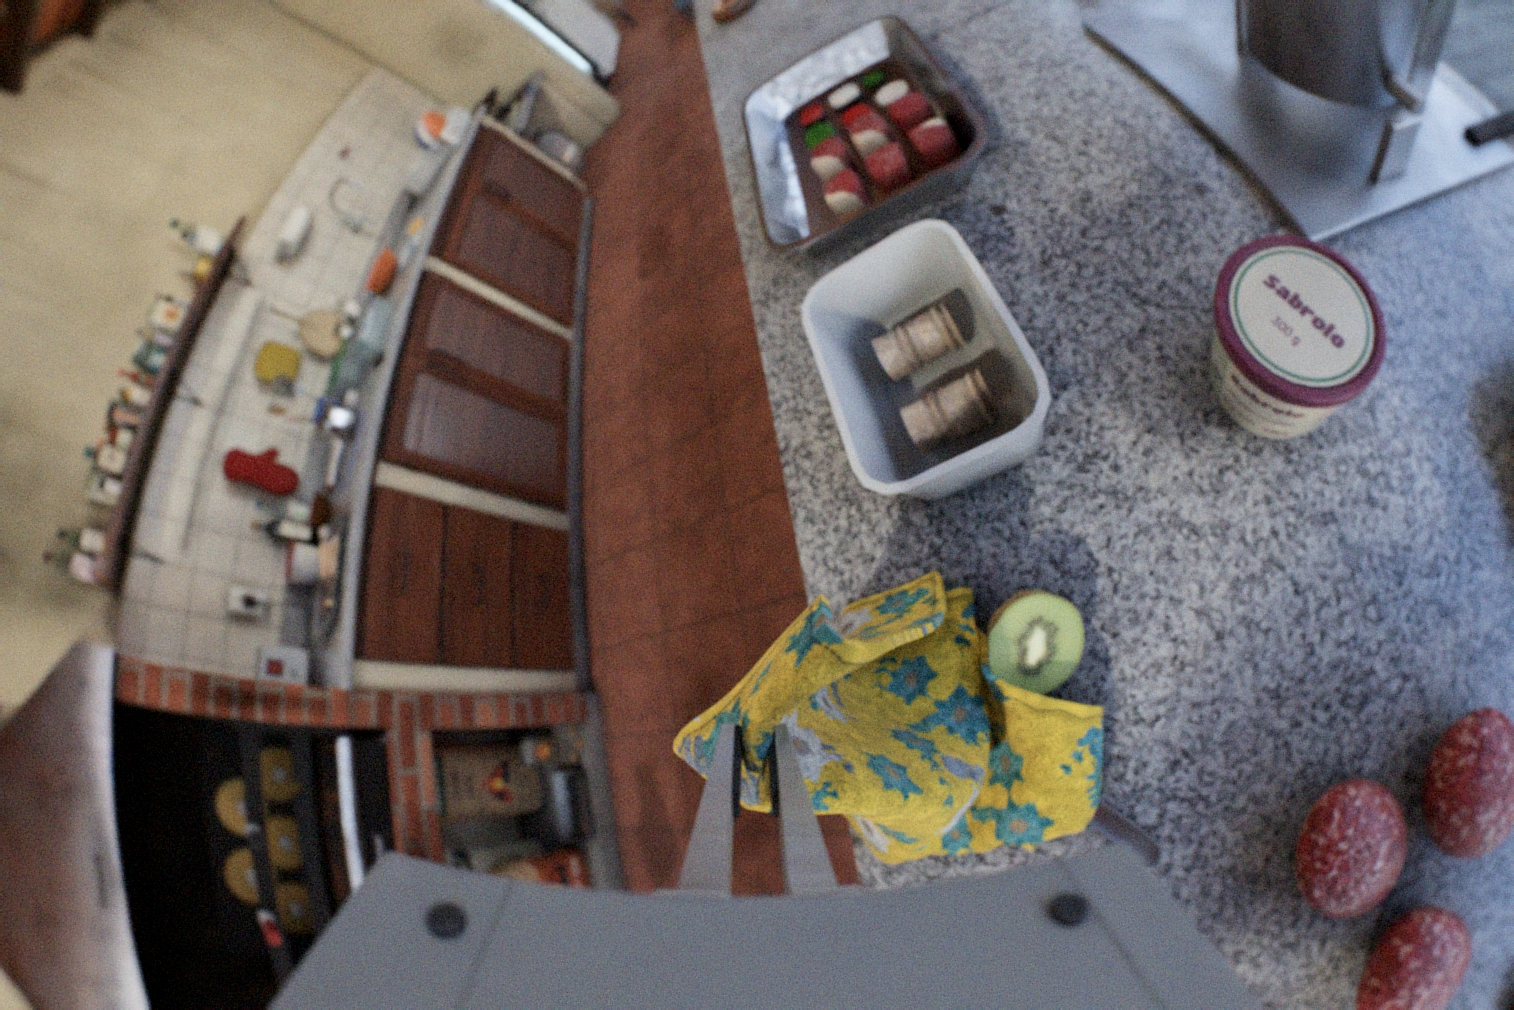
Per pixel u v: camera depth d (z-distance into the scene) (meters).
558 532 1.846
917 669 0.289
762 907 0.064
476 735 1.758
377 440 1.363
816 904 0.065
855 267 0.338
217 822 0.817
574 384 2.272
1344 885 0.116
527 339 2.028
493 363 1.839
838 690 0.266
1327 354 0.162
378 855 0.889
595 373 2.267
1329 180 0.206
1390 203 0.176
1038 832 0.226
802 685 0.139
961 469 0.284
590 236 2.726
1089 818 0.220
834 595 0.364
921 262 0.342
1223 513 0.237
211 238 1.186
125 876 0.372
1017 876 0.066
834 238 0.419
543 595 1.694
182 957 0.487
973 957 0.052
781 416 0.430
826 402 0.409
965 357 0.350
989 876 0.067
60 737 0.358
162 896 0.552
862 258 0.334
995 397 0.331
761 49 0.633
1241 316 0.190
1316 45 0.143
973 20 0.424
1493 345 0.130
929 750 0.231
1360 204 0.191
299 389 1.452
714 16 0.723
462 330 1.742
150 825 0.632
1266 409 0.200
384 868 0.059
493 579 1.551
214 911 0.669
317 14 1.685
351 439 1.406
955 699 0.272
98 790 0.389
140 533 0.948
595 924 0.058
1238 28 0.227
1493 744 0.085
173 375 1.100
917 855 0.263
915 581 0.329
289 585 1.386
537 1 3.245
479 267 1.892
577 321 2.423
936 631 0.295
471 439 1.660
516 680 1.504
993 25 0.408
